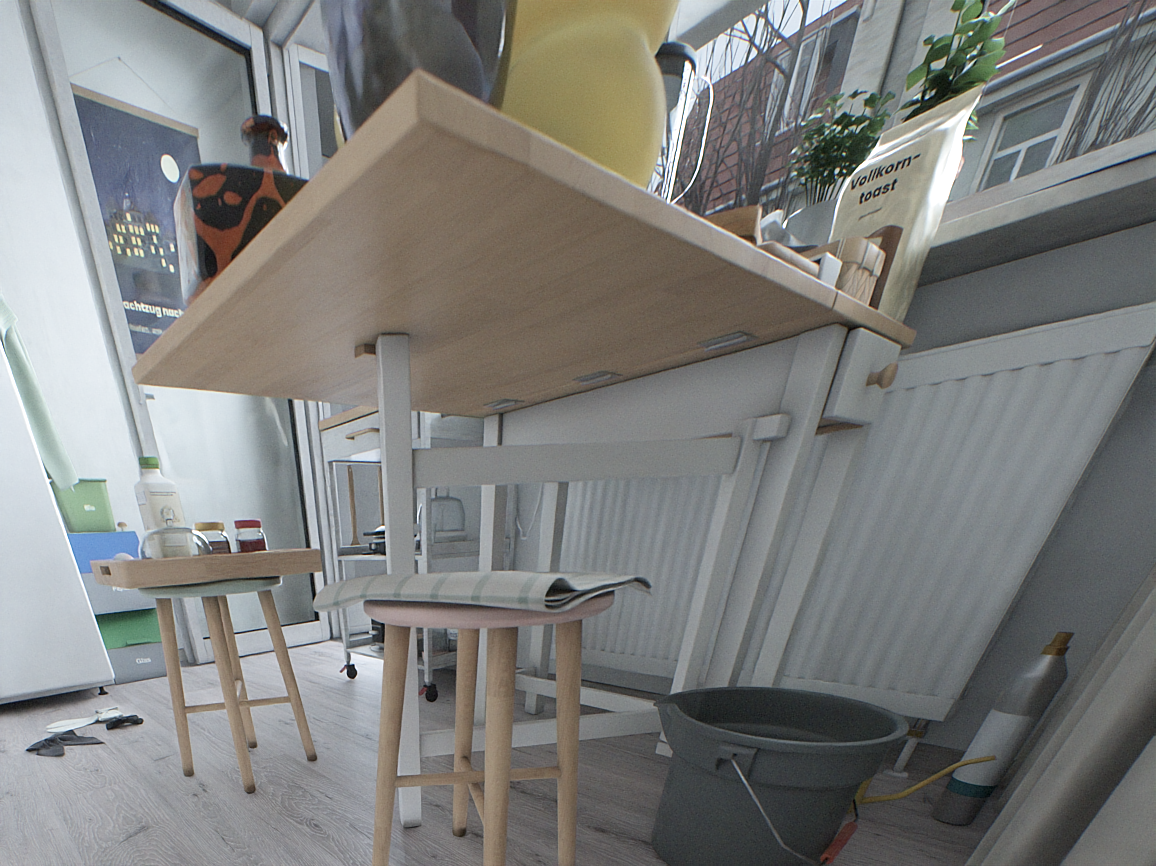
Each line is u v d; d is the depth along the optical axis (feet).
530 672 5.107
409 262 1.575
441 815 3.578
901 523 3.221
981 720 3.528
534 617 1.693
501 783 2.037
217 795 4.038
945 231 2.585
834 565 3.526
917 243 2.448
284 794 3.996
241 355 2.273
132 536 7.119
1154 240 2.503
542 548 4.612
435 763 4.394
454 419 4.734
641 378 2.967
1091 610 3.023
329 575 9.522
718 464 2.610
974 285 2.938
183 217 2.070
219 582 3.340
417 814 3.378
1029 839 2.038
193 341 2.087
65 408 6.827
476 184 1.237
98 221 5.818
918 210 2.362
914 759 3.841
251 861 3.176
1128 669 1.731
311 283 1.669
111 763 4.756
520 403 3.424
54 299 6.379
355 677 7.172
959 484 2.984
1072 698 2.648
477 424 4.894
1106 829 1.758
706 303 2.004
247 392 2.838
